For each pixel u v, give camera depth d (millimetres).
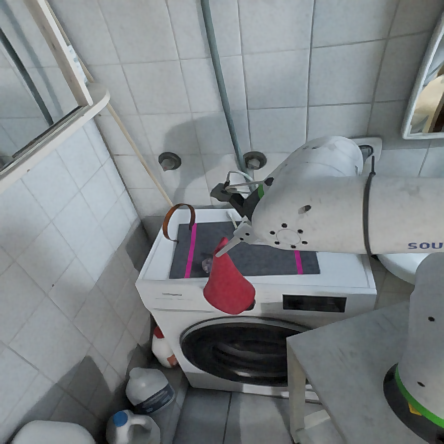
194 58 904
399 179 375
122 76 970
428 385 547
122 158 1181
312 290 898
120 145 1142
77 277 1028
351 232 376
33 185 854
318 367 745
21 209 821
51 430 825
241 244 1055
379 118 940
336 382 718
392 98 899
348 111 939
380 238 369
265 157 1079
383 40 814
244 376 1276
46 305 913
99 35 904
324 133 996
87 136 1056
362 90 895
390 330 793
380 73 861
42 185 883
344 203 375
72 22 896
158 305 1040
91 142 1073
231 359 1300
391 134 968
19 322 832
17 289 820
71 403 1038
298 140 1024
